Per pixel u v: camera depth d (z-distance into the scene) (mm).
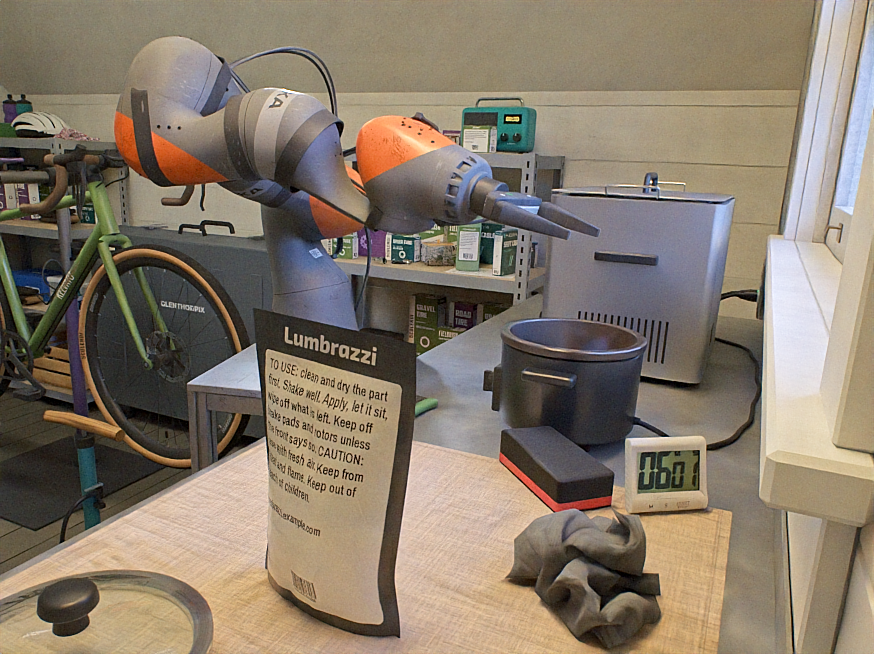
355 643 511
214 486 742
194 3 2678
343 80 2760
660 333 1123
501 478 786
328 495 502
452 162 925
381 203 987
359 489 493
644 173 2387
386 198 975
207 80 1053
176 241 2908
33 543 2271
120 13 2863
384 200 979
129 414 3341
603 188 1330
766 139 2207
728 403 1072
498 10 2257
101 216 2047
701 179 2313
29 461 2832
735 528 698
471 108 2388
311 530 508
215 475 767
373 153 966
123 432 1637
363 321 3014
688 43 2132
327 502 503
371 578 506
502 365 913
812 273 858
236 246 2787
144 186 3398
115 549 619
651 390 1121
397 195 964
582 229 925
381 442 482
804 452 305
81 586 476
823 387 372
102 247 2028
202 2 2660
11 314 2367
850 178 1167
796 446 312
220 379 1408
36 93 3575
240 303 2828
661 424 974
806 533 373
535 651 510
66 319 2669
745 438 934
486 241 2582
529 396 862
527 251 2207
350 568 503
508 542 654
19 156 3673
